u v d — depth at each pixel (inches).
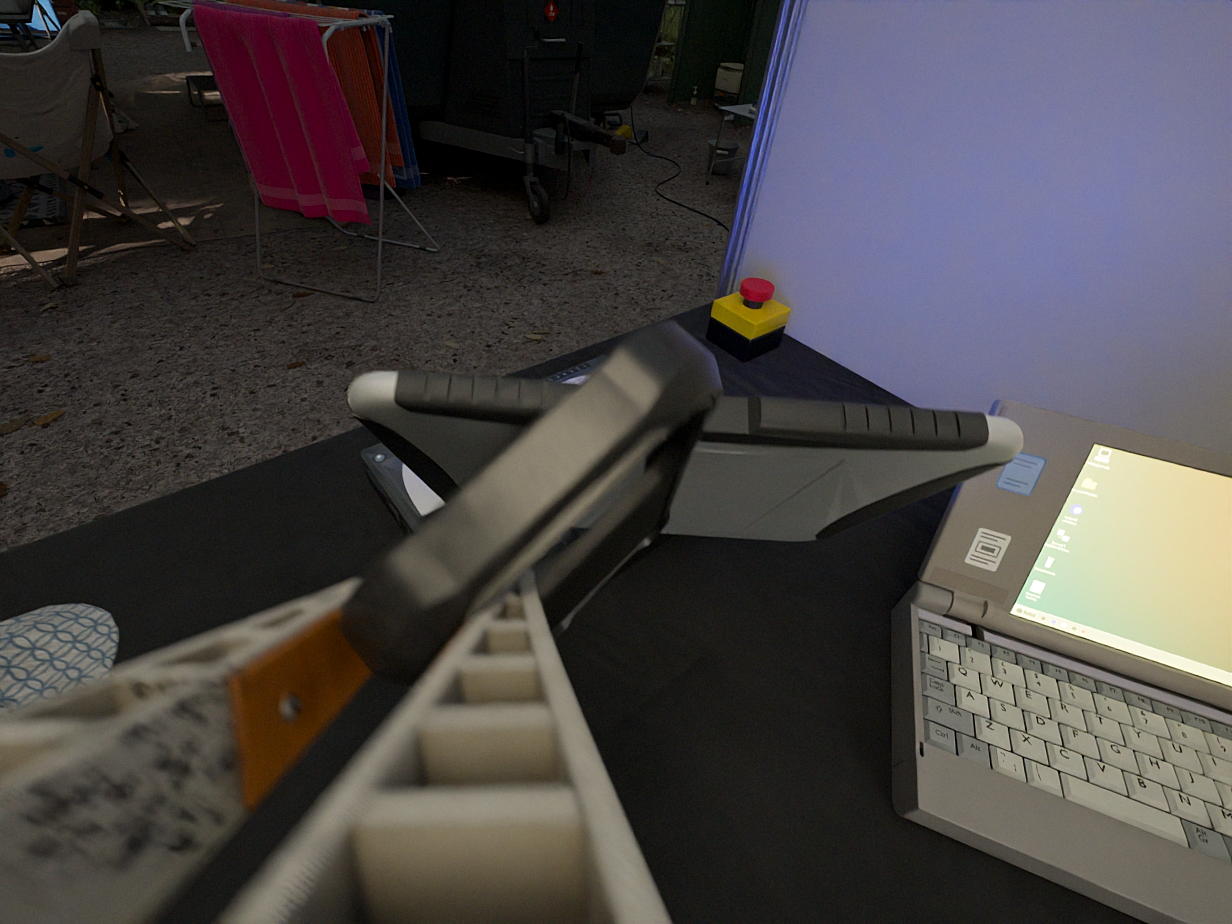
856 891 10.96
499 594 3.05
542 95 111.88
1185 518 12.62
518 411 7.57
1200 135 14.32
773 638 14.90
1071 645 13.48
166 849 2.09
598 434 3.11
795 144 22.98
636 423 3.12
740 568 16.55
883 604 15.95
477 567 2.90
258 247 90.78
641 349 3.25
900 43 18.64
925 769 11.53
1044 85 16.24
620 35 127.04
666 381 3.18
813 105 21.75
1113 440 12.68
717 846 11.34
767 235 25.85
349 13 72.65
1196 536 12.62
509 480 3.04
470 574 2.89
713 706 13.44
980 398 21.17
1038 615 13.81
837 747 12.94
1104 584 13.30
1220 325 15.38
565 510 3.12
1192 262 15.32
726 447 8.41
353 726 12.56
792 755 12.74
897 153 20.04
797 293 25.82
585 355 24.65
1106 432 12.69
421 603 2.84
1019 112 16.92
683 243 116.82
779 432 7.68
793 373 24.70
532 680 2.33
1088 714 12.65
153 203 112.38
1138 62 14.65
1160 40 14.22
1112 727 12.44
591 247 111.94
